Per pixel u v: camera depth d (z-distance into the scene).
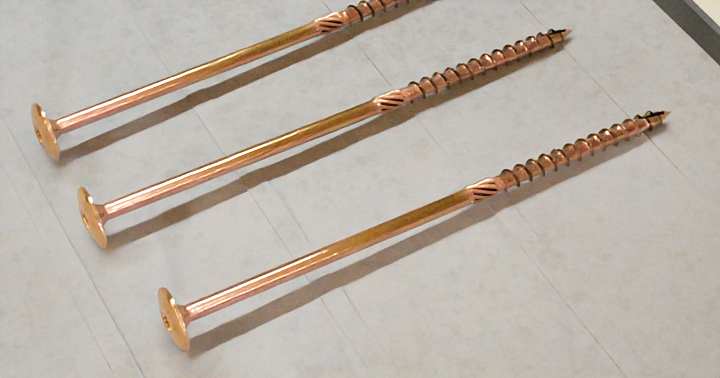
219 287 0.410
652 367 0.398
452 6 0.498
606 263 0.423
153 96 0.448
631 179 0.446
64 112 0.454
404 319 0.405
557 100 0.469
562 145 0.455
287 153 0.447
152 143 0.447
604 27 0.495
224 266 0.415
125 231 0.422
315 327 0.402
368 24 0.490
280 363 0.393
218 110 0.457
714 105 0.471
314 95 0.465
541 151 0.453
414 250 0.422
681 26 0.598
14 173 0.435
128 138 0.448
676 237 0.431
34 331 0.396
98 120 0.441
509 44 0.475
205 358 0.393
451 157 0.448
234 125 0.454
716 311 0.412
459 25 0.492
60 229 0.421
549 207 0.437
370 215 0.431
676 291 0.417
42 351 0.392
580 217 0.435
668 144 0.457
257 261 0.417
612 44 0.489
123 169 0.439
